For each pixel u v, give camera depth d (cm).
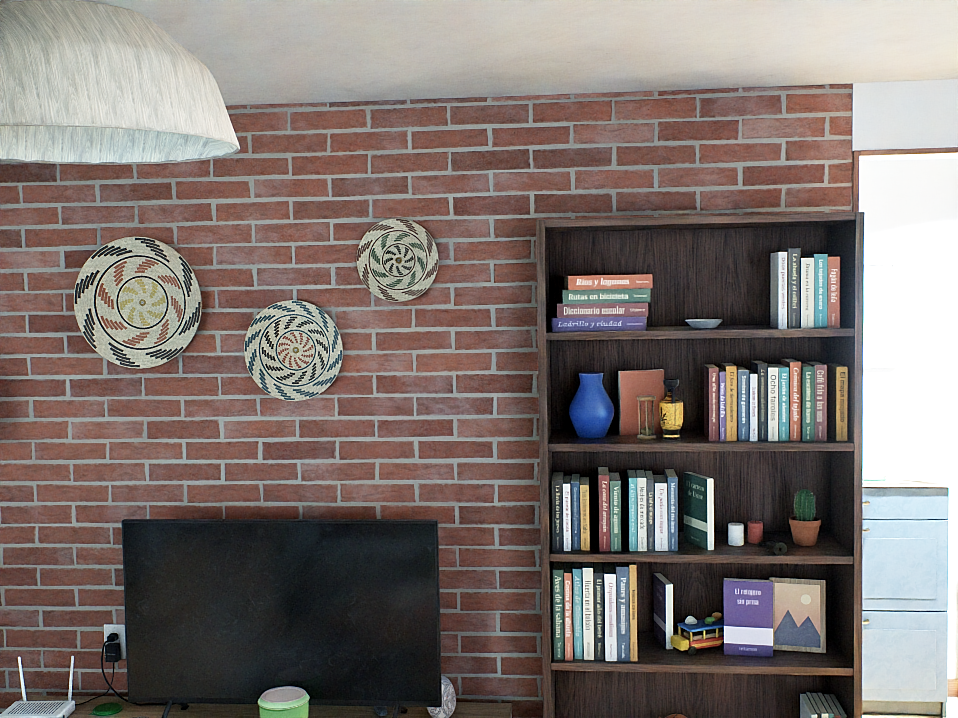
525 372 352.8
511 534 356.8
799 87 338.2
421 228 349.3
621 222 314.4
